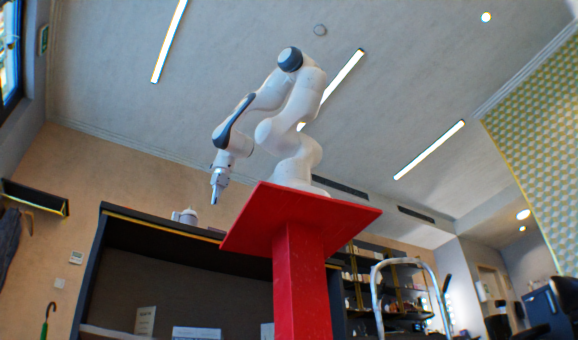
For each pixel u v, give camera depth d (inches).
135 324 33.96
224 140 46.56
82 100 118.10
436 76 116.68
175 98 122.14
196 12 94.51
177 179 142.46
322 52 109.03
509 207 179.28
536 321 82.71
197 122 132.94
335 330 42.60
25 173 102.94
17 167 101.98
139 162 136.34
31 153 108.49
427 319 166.40
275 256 32.24
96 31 95.04
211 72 113.81
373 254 170.06
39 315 80.92
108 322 34.79
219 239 39.08
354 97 125.52
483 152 153.41
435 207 194.49
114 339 27.09
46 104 113.35
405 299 173.91
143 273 41.15
